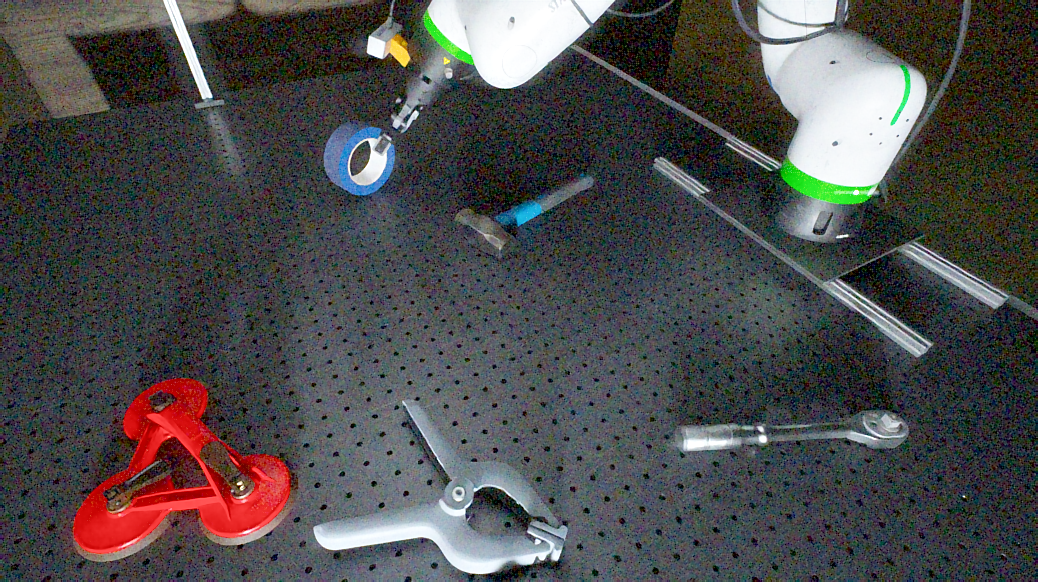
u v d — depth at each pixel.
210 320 0.672
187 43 1.054
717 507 0.514
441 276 0.749
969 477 0.547
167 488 0.498
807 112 0.743
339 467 0.531
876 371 0.647
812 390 0.623
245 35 1.805
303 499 0.506
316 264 0.759
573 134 1.086
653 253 0.804
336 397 0.593
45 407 0.571
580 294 0.731
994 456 0.566
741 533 0.496
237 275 0.736
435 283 0.738
